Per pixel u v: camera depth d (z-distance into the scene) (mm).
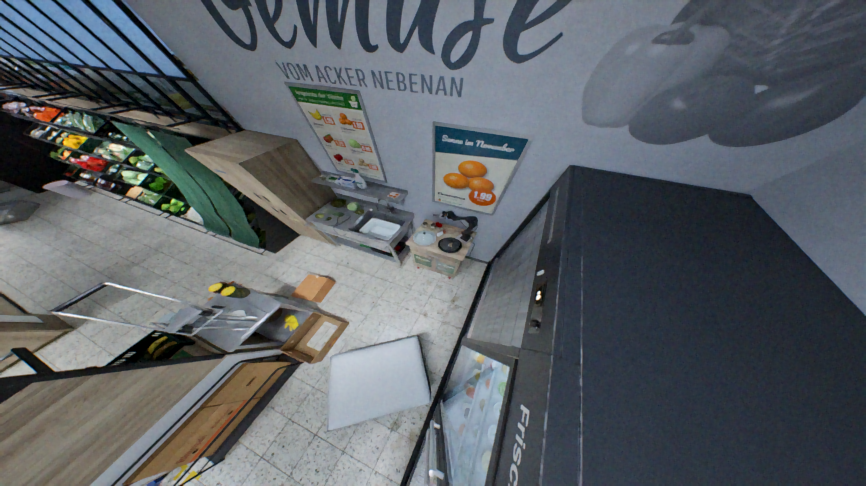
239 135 1880
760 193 917
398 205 2272
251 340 1870
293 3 936
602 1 644
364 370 1614
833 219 690
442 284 2626
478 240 2345
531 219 1596
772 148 807
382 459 1577
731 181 955
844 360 482
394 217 2386
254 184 1816
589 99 870
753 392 438
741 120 768
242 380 1605
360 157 1744
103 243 3020
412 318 2322
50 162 3792
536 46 785
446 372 1812
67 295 2458
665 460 368
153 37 1352
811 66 617
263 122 1796
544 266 782
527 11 715
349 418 1432
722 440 387
